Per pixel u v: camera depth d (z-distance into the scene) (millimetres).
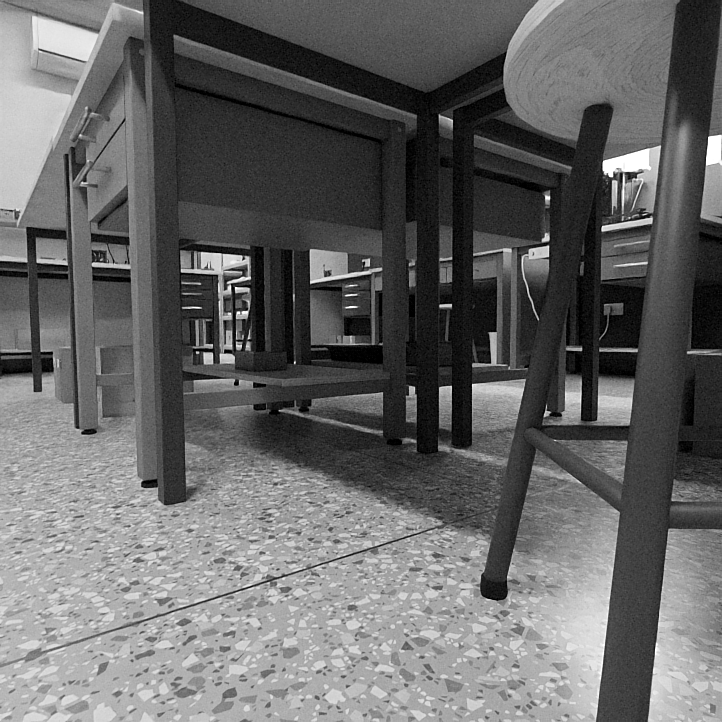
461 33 862
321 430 1401
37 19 3524
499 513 494
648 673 245
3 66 3587
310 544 640
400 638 441
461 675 393
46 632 453
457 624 462
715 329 2756
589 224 1488
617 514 738
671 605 491
